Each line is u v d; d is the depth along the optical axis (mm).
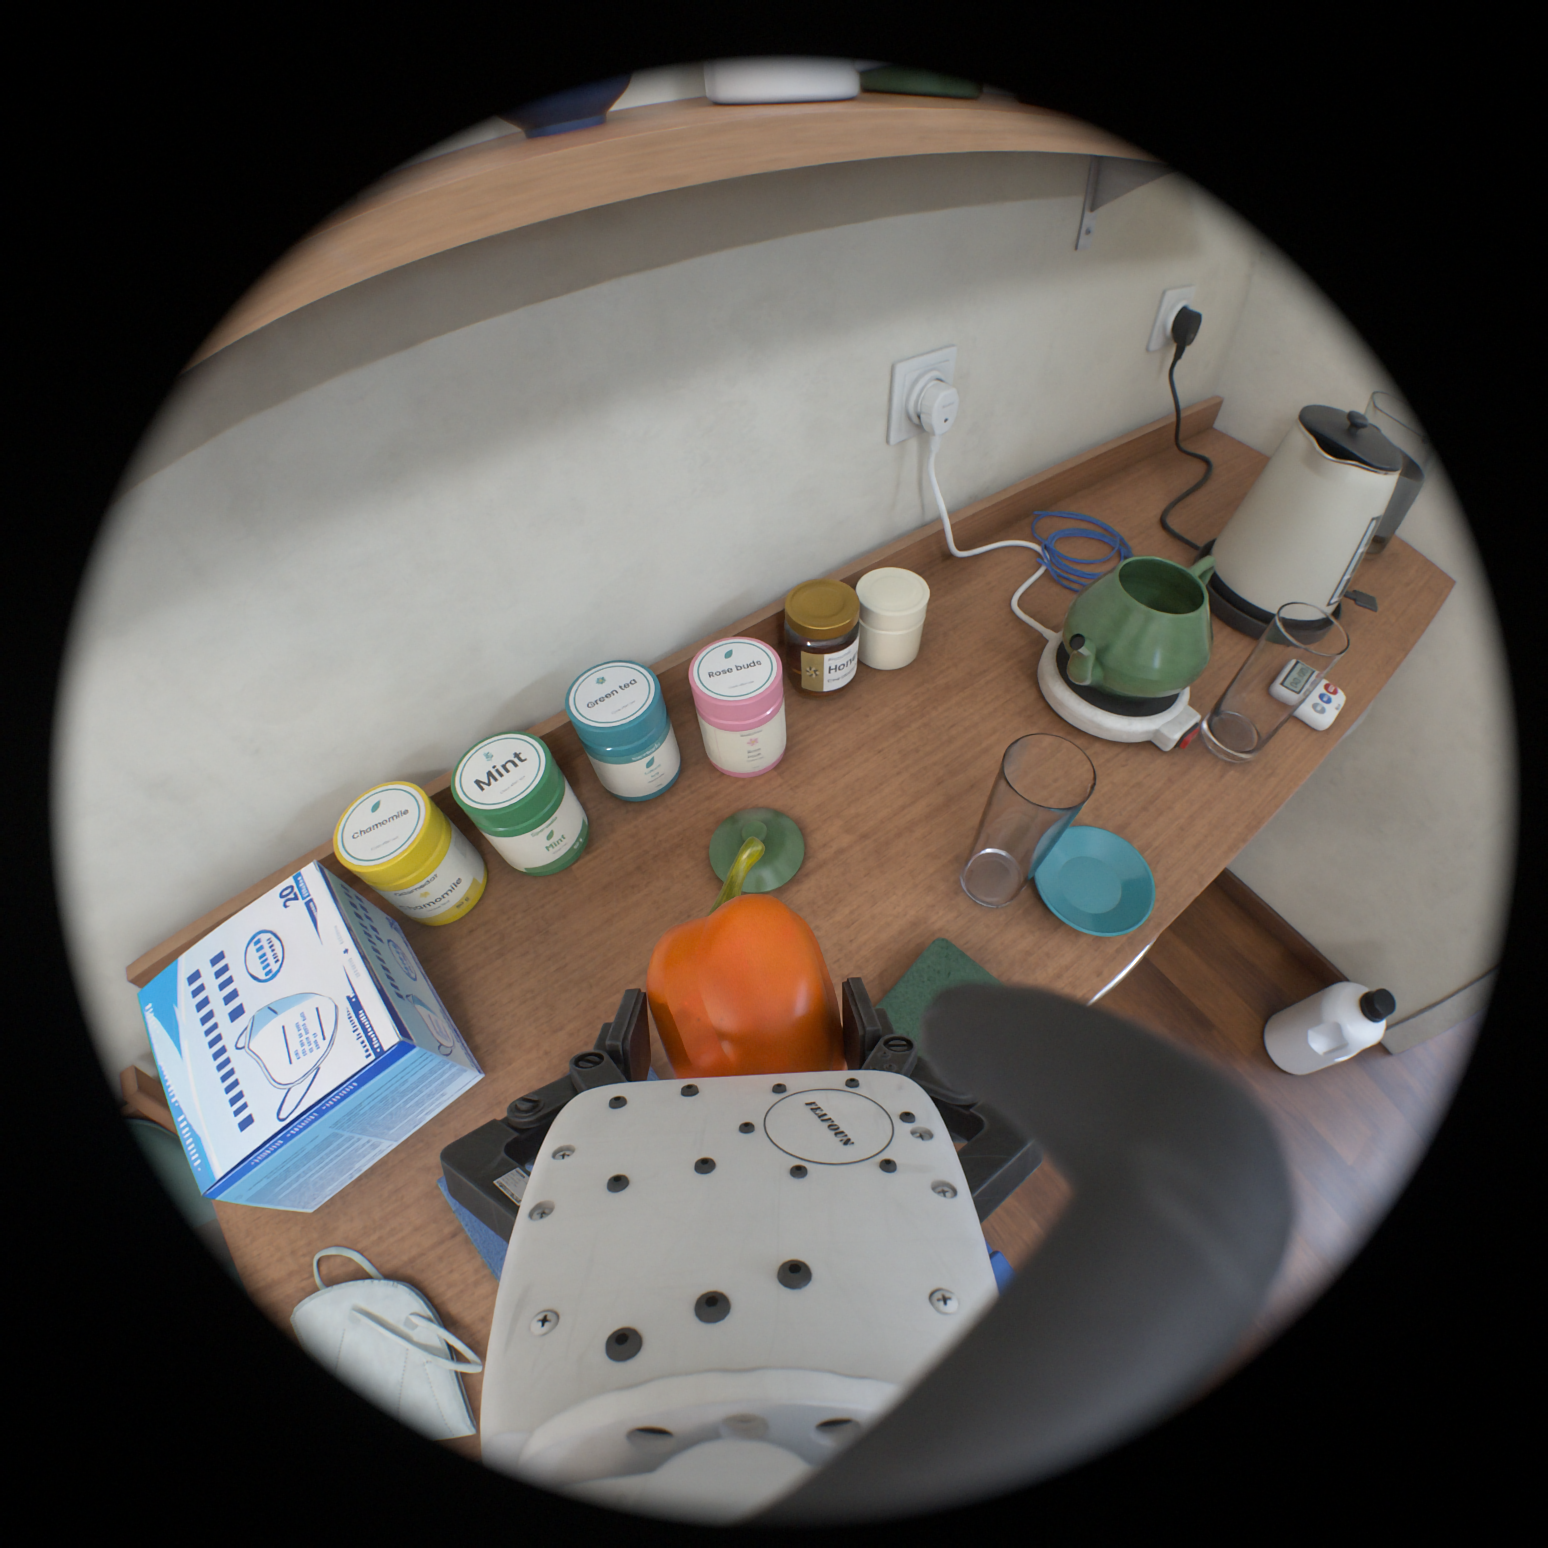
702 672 524
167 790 409
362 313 306
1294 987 1317
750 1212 117
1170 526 791
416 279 310
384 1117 393
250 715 419
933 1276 103
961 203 467
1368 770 1029
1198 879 518
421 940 515
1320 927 1271
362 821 456
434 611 459
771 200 390
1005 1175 152
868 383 551
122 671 339
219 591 354
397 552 413
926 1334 92
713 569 597
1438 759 904
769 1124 145
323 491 358
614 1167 132
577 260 353
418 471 386
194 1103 333
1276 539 603
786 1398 70
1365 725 998
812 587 595
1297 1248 1027
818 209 412
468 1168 152
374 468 368
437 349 344
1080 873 522
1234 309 802
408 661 473
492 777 473
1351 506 539
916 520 726
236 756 431
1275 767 577
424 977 489
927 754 601
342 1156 386
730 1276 102
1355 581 730
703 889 532
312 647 418
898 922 510
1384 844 1061
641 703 508
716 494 541
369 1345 342
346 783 508
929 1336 91
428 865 463
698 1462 51
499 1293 104
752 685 514
